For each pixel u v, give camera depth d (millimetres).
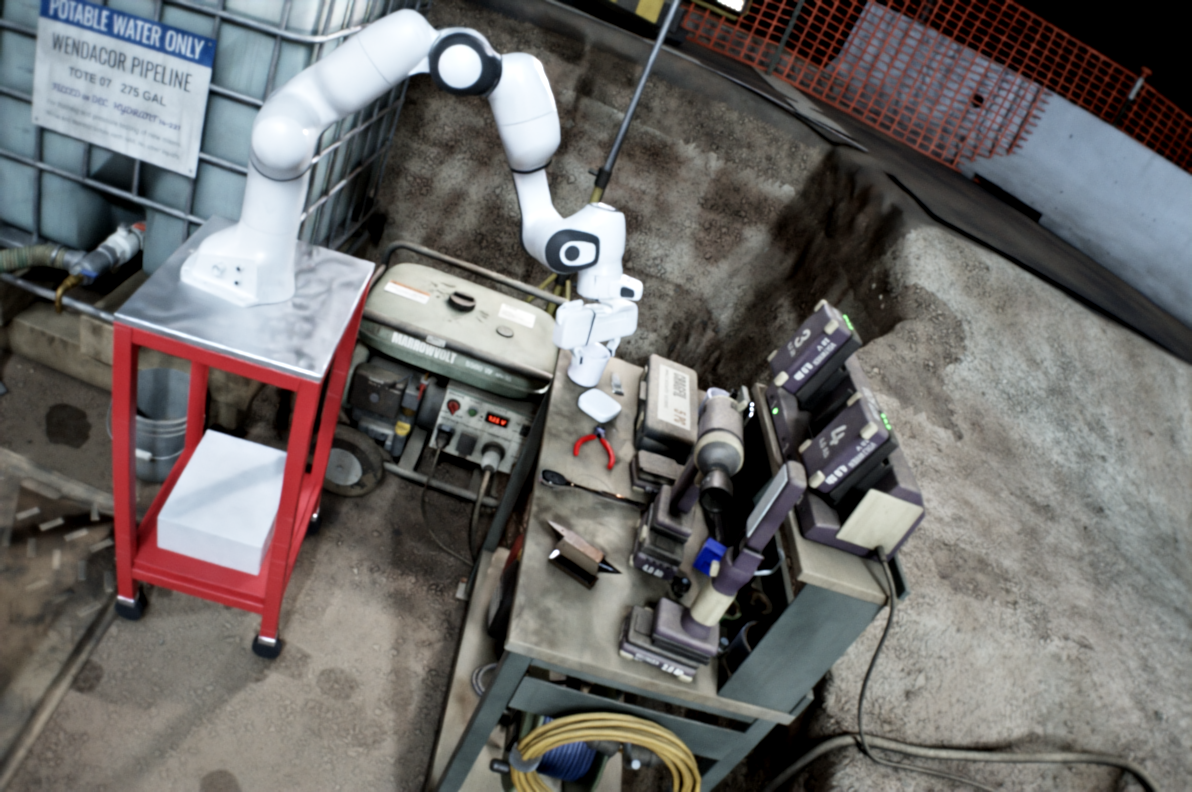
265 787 1458
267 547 1688
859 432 891
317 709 1659
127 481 1377
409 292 2174
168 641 1630
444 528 2301
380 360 2318
